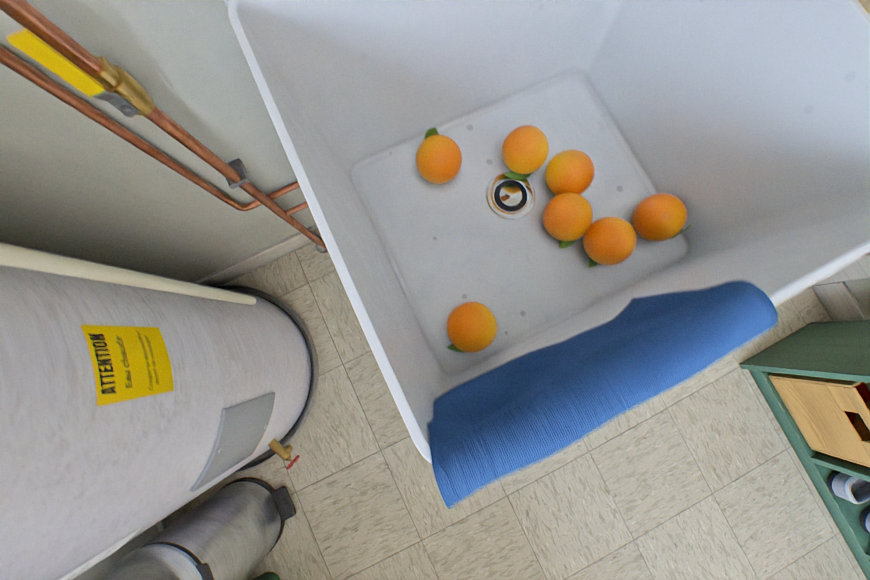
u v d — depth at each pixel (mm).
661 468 1030
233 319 745
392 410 1056
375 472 1027
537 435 223
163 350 507
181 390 520
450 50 455
